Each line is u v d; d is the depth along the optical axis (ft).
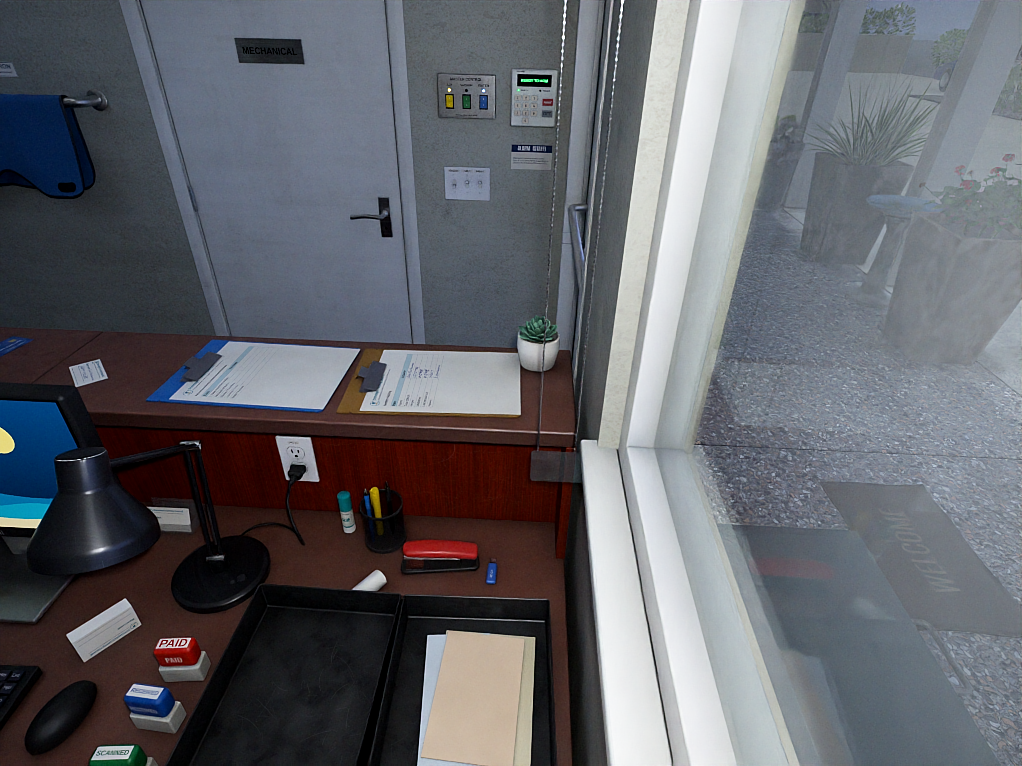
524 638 3.176
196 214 7.124
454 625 3.255
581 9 5.350
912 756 2.530
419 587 3.479
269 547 3.718
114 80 6.305
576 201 6.304
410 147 6.523
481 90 6.106
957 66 11.915
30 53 6.203
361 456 3.726
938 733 2.614
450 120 6.348
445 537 3.817
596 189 3.349
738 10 1.682
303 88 6.298
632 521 2.355
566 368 3.707
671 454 2.525
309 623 3.249
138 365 3.643
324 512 3.988
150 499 4.044
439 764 2.627
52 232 7.302
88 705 2.813
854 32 17.039
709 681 1.658
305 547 3.724
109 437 3.749
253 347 3.841
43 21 6.032
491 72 6.073
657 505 2.257
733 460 8.371
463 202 6.828
